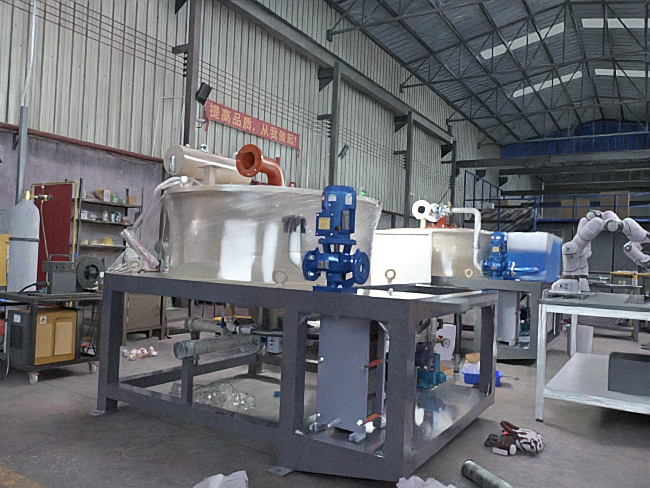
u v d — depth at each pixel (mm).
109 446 2810
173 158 3725
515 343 5852
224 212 3031
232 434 3078
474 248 5995
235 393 3977
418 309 2375
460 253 6170
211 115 11184
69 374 4342
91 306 8963
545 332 3584
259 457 2748
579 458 2932
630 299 4073
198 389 4046
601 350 6831
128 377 3558
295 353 2588
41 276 6150
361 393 2545
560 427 3483
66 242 5908
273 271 2775
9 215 7755
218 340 3197
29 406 3442
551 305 3570
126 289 3283
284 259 3001
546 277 5876
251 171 3420
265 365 5023
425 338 5884
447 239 6174
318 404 2672
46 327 4125
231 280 3003
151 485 2368
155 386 4080
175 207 3327
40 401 3562
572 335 5127
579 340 6304
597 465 2839
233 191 3011
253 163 3566
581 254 4504
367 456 2359
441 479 2569
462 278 5894
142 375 3631
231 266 3008
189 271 3145
